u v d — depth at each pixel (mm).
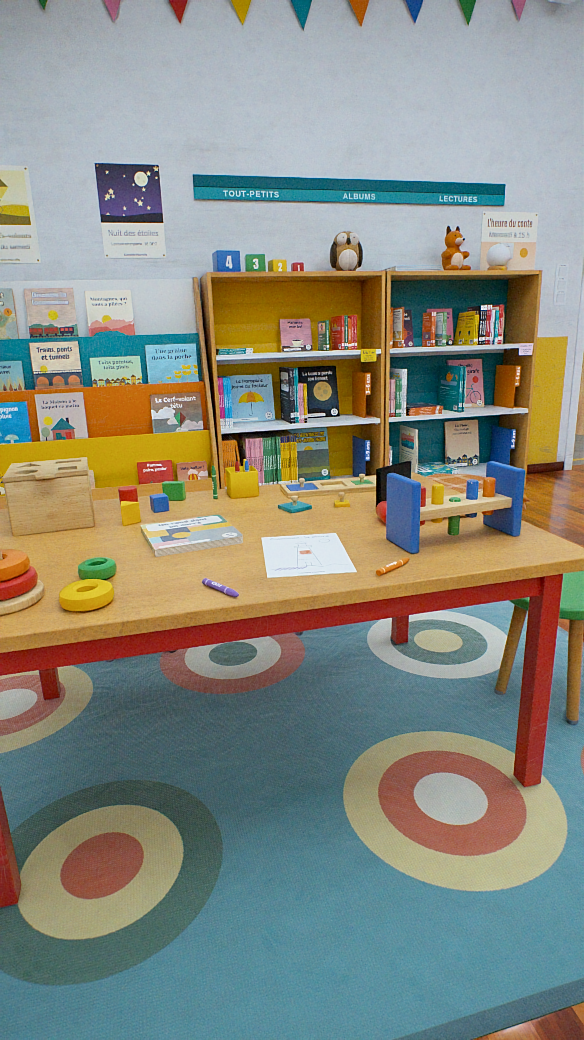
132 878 1020
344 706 1481
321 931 916
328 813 1147
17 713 1496
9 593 874
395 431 3567
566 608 1310
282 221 3110
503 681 1489
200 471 3010
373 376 3252
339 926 923
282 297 3196
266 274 2875
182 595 922
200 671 1662
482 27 3091
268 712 1467
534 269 3525
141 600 909
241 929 924
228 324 3167
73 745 1369
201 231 3028
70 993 838
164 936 917
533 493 3404
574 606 1316
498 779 1218
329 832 1102
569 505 3145
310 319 3264
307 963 869
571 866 1012
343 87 3008
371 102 3059
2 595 869
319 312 3266
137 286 2981
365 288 3233
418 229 3294
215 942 905
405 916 936
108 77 2753
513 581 1055
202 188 2963
